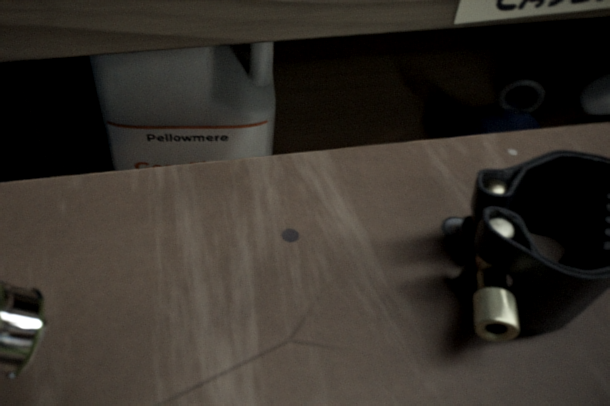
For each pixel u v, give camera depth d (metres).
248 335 0.129
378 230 0.152
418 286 0.139
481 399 0.118
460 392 0.119
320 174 0.168
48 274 0.141
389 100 0.777
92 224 0.154
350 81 0.811
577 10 0.306
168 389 0.120
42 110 0.740
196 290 0.138
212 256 0.146
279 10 0.279
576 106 0.669
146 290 0.138
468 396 0.119
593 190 0.137
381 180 0.166
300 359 0.125
